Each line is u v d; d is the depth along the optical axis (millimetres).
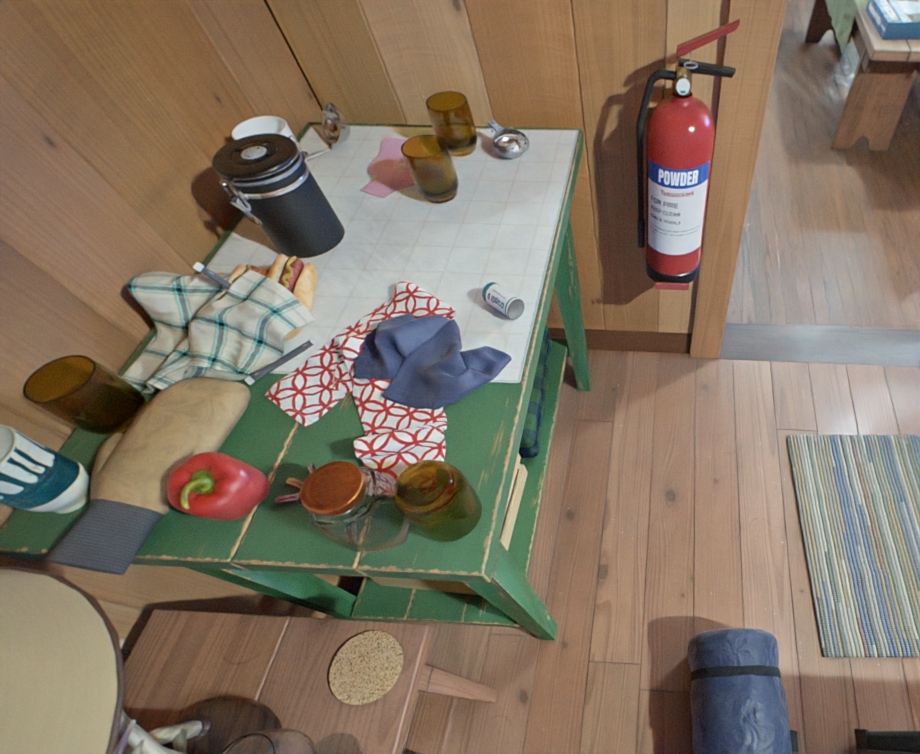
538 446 1248
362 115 1088
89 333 666
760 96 997
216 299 692
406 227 839
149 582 761
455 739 1134
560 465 1492
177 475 525
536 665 1212
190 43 784
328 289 765
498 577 732
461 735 1138
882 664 1208
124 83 693
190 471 529
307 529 567
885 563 1328
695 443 1528
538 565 1337
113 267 691
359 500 479
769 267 1931
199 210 812
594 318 1588
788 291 1863
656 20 913
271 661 669
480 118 1080
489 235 828
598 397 1619
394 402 652
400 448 584
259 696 647
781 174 2246
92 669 353
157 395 614
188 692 650
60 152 625
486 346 683
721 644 1041
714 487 1452
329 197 884
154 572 768
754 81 975
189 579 827
